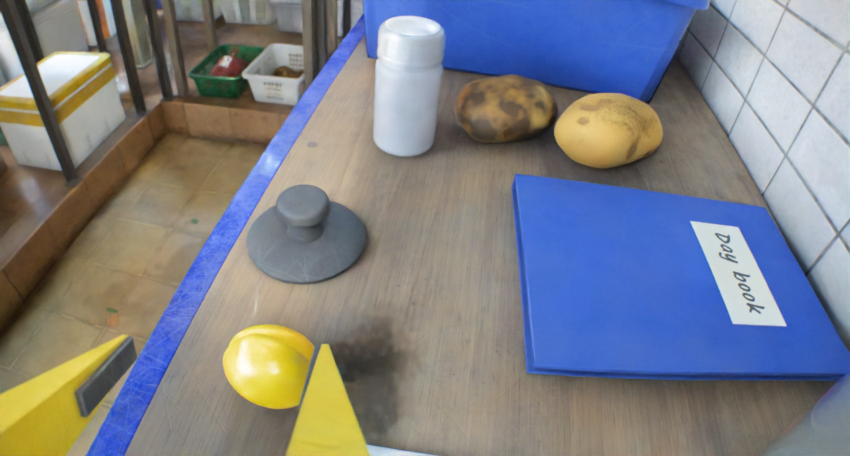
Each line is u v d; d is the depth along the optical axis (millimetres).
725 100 479
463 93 389
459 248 309
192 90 1841
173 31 1617
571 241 300
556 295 266
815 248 311
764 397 235
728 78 475
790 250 309
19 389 96
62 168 1334
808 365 234
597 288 272
